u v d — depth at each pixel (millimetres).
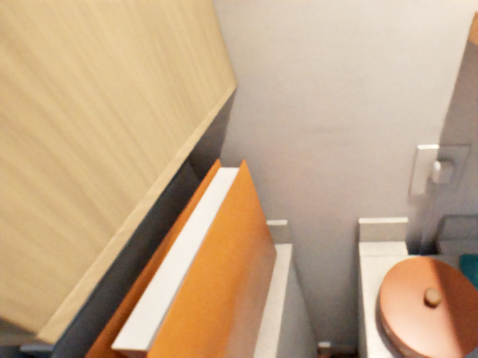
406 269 482
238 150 449
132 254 300
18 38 120
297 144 441
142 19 196
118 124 172
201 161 464
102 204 158
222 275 336
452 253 571
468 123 415
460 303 434
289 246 598
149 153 198
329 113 404
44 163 128
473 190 511
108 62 166
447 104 394
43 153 128
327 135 429
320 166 472
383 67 359
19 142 119
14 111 117
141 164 190
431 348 387
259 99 389
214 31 309
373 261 562
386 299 443
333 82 372
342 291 784
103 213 159
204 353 293
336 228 588
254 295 444
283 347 534
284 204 537
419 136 431
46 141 130
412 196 522
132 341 230
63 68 139
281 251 589
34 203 124
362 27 327
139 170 188
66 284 136
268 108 398
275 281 536
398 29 329
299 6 312
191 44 260
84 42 151
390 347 442
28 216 121
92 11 156
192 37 262
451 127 420
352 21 323
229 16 319
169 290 263
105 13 165
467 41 338
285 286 528
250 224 431
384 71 362
